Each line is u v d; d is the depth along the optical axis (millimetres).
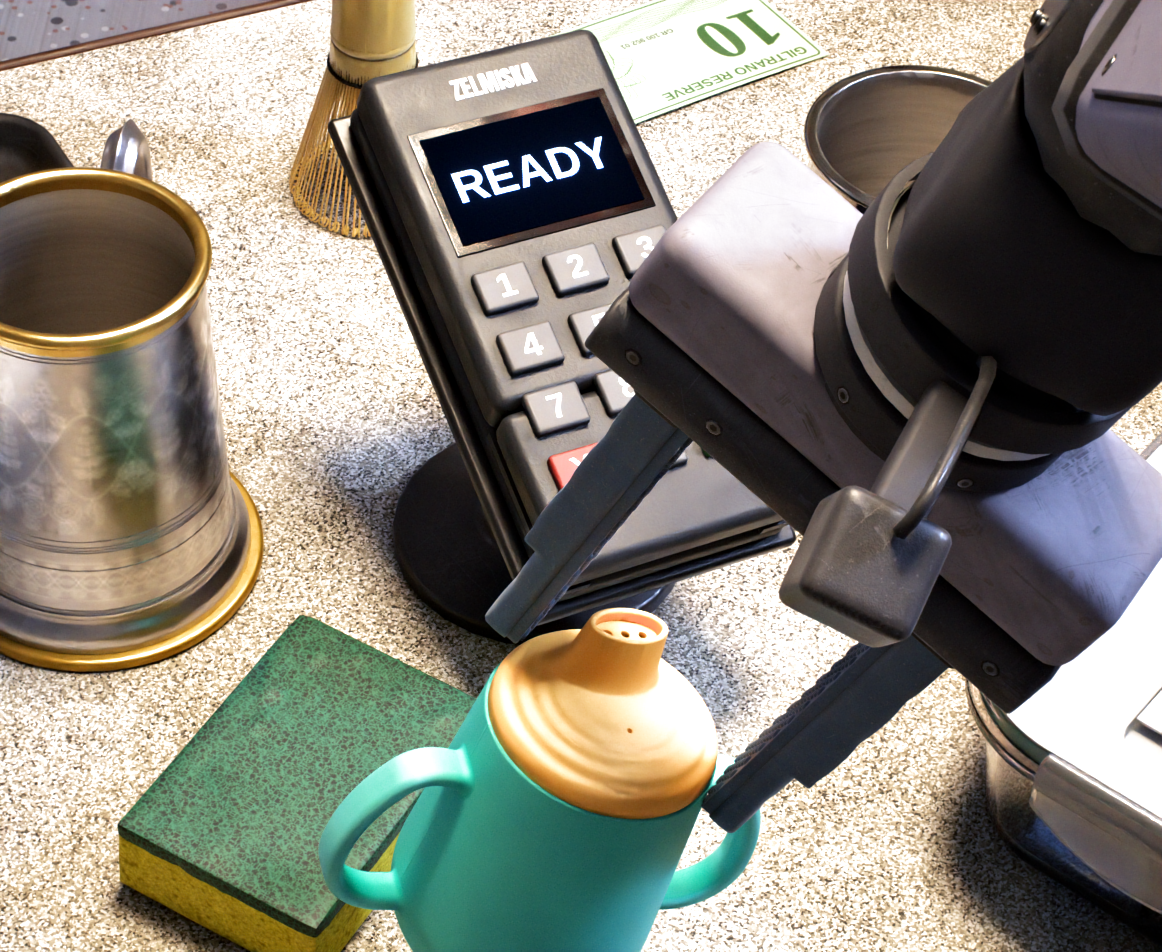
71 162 1100
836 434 618
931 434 567
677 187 1112
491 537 953
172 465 886
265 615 939
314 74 1150
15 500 882
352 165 903
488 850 743
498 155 884
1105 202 527
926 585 540
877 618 537
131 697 910
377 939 849
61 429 859
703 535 853
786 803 896
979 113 567
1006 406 576
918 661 665
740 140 1136
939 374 575
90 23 2748
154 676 917
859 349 595
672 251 614
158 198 885
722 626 948
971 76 975
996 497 610
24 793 879
